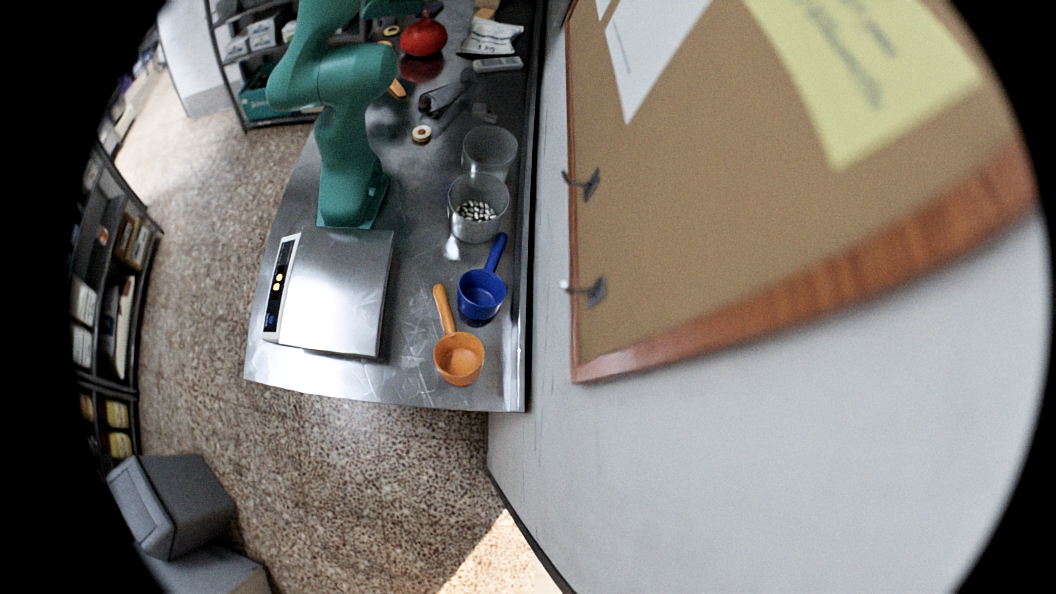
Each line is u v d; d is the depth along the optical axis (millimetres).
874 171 86
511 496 798
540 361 612
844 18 73
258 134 1443
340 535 1079
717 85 180
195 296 1099
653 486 240
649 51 264
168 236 1056
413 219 734
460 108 861
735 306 163
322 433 1211
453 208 769
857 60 77
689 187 214
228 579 477
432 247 729
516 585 1239
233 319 1179
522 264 691
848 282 99
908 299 81
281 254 581
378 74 414
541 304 640
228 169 1322
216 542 684
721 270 182
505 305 741
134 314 749
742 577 130
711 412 194
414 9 740
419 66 872
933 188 59
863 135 87
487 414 1392
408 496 1252
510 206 813
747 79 153
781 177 138
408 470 1290
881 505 72
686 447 211
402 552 1150
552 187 641
